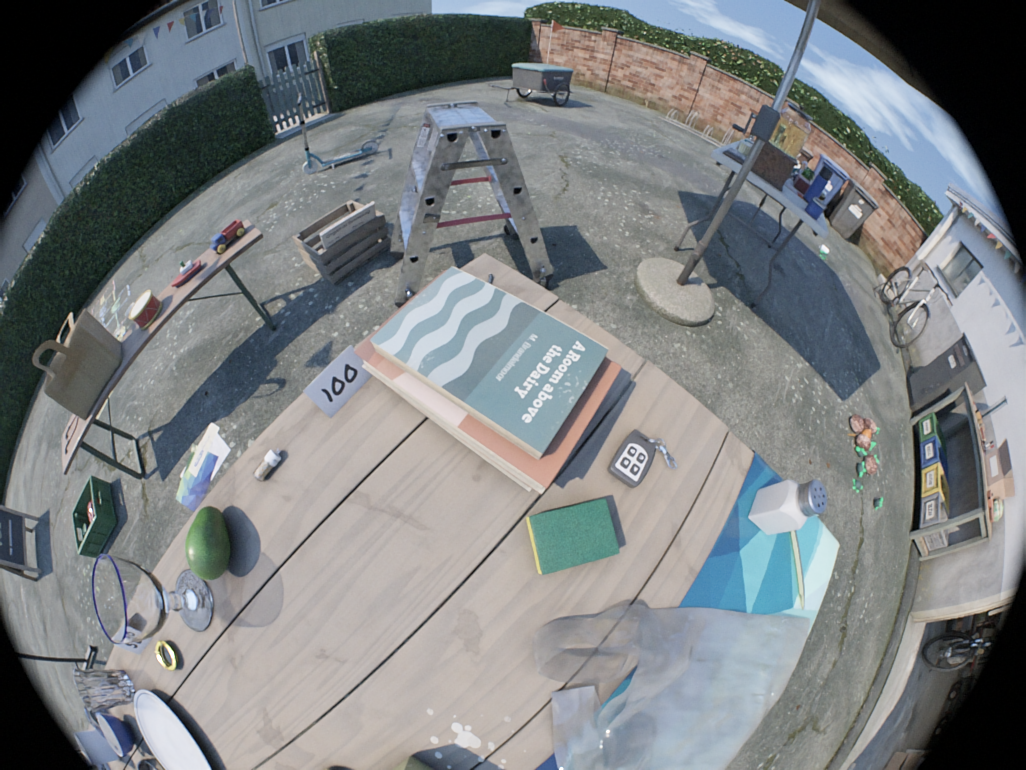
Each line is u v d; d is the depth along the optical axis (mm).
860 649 693
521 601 276
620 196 1913
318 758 178
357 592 269
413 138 2309
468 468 327
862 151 1693
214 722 164
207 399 1125
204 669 197
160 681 163
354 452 327
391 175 1925
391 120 2670
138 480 921
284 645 235
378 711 218
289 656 230
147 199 1720
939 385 991
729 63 2352
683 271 1339
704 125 3632
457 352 280
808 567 280
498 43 3589
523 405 262
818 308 1673
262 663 220
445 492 316
